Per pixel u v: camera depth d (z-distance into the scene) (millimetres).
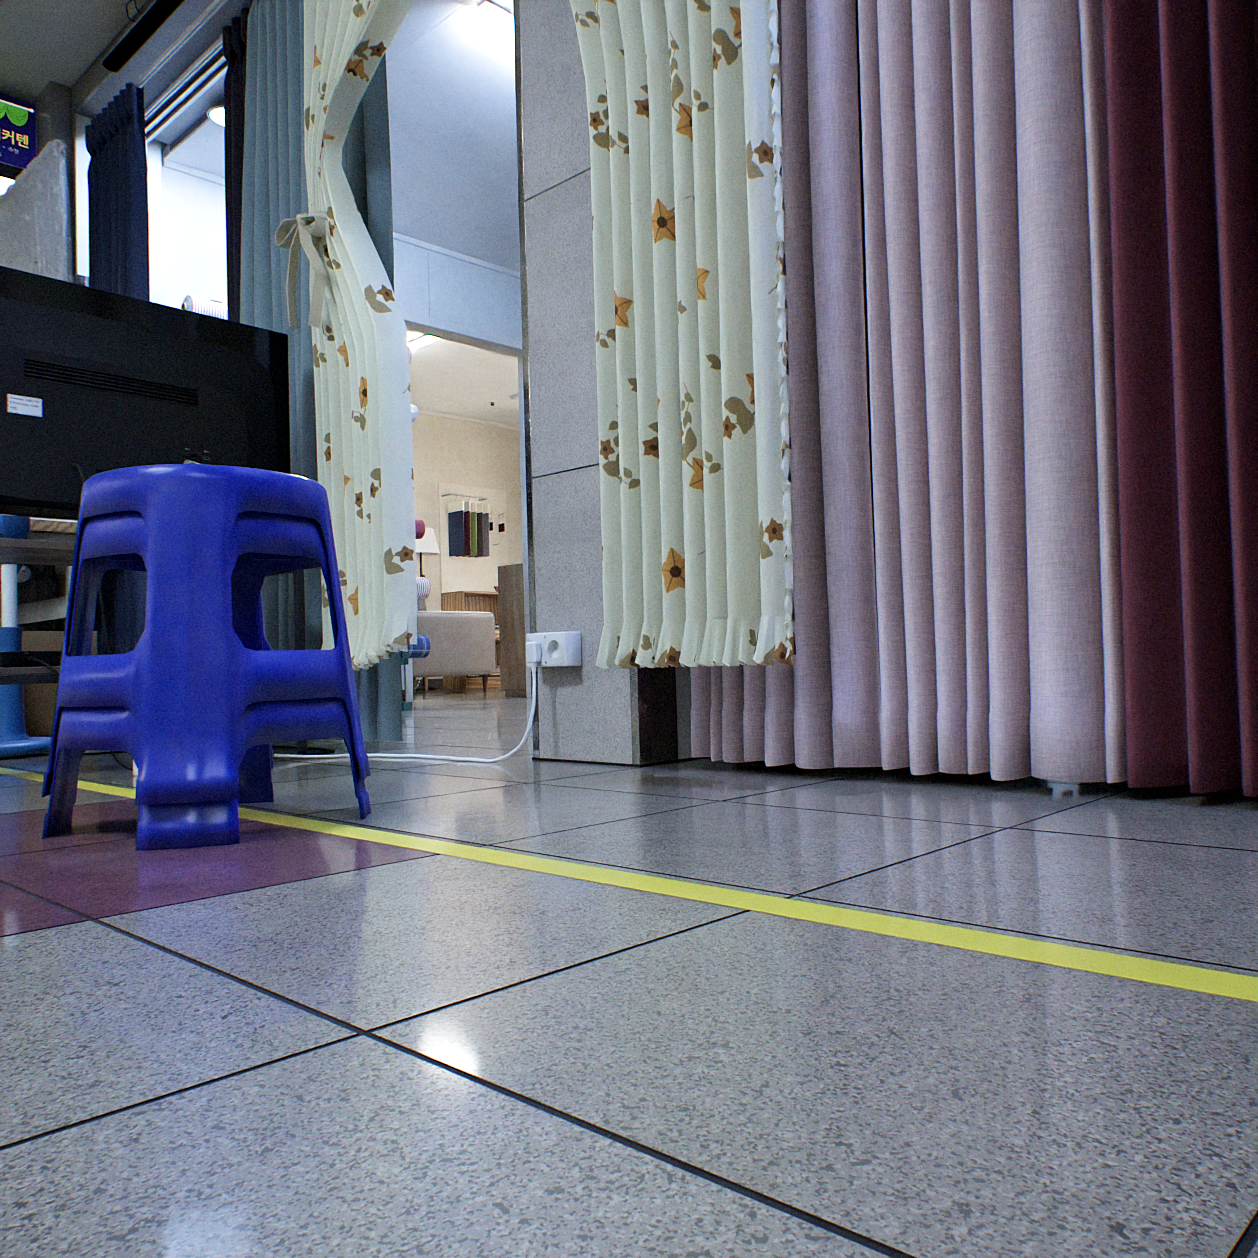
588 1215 406
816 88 1781
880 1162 441
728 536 1719
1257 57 1403
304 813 1555
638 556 1893
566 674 2227
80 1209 421
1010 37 1605
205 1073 561
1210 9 1360
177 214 4694
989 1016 612
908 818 1344
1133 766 1437
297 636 2642
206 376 2650
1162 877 961
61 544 2217
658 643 1855
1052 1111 484
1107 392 1483
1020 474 1601
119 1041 613
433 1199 421
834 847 1158
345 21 2582
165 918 916
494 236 5597
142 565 1578
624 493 1888
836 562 1756
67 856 1244
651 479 1865
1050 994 647
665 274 1847
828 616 1823
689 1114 493
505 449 10039
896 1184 422
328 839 1312
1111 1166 432
